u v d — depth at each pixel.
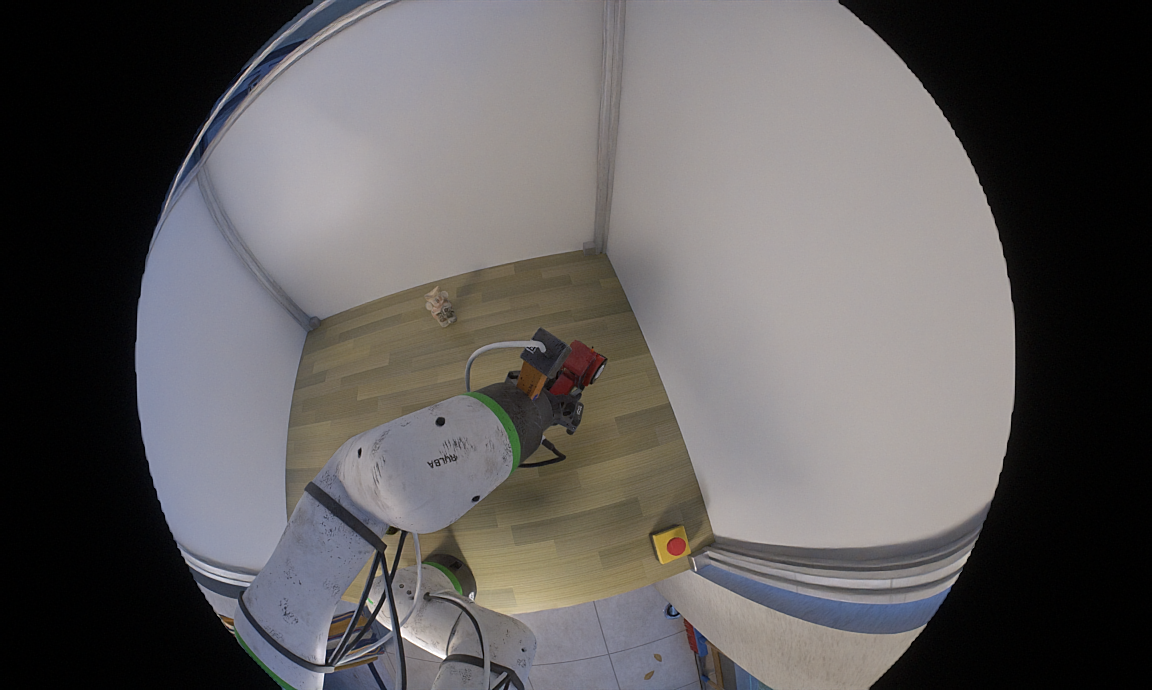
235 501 0.273
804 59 0.088
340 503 0.184
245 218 0.348
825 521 0.218
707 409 0.514
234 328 0.411
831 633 0.104
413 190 0.602
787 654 0.158
